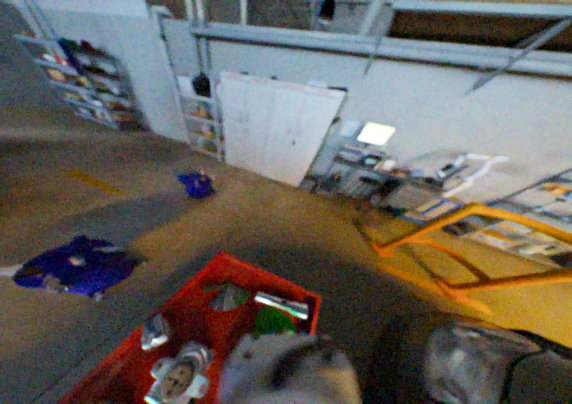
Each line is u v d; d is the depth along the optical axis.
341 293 1.151
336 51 1.670
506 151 1.654
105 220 1.306
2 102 3.491
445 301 1.268
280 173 2.671
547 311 1.386
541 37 1.030
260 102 1.986
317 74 1.867
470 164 1.849
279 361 0.063
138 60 2.767
